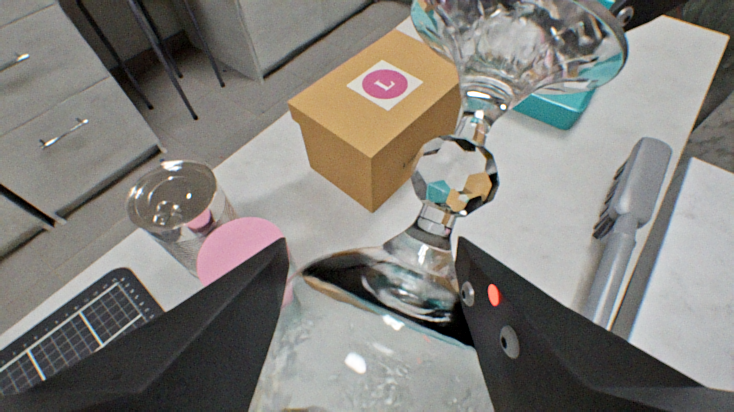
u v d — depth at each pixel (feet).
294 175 1.523
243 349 0.254
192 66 6.440
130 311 1.207
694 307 1.294
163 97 6.000
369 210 1.416
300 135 1.648
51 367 1.114
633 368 0.174
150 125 5.649
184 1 4.933
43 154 4.043
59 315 1.201
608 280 1.034
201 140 5.473
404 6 7.478
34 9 3.385
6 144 3.732
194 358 0.199
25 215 4.235
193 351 0.197
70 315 1.201
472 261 0.286
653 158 1.317
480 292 0.275
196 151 5.354
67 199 4.497
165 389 0.177
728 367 1.186
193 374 0.199
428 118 1.276
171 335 0.199
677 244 1.430
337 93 1.270
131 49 6.062
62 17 3.576
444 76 1.317
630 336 1.244
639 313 1.284
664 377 0.168
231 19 5.358
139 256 1.324
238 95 6.018
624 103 1.753
